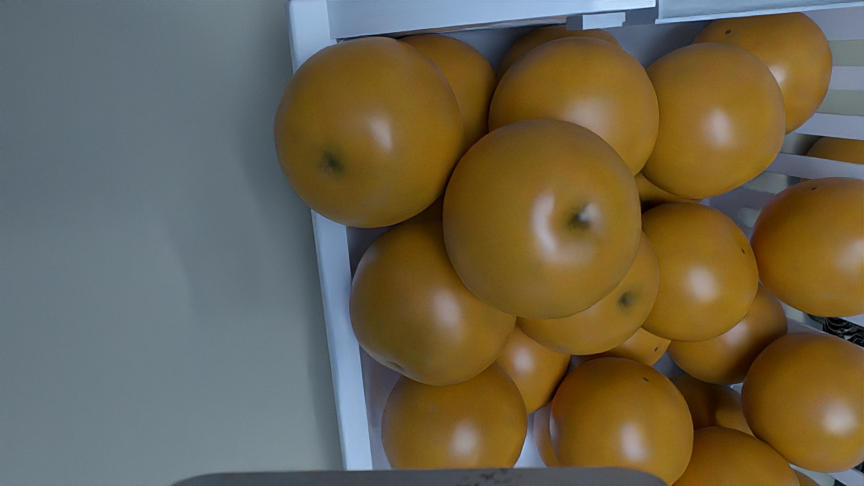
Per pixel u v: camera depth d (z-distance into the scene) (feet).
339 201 0.781
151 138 1.143
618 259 0.728
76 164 1.111
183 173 1.174
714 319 1.060
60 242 1.128
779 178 1.694
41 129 1.082
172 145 1.157
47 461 1.199
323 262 0.987
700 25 1.397
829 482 2.044
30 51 1.053
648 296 0.971
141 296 1.194
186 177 1.177
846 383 1.098
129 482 1.261
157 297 1.205
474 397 0.975
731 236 1.076
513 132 0.751
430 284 0.851
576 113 0.861
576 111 0.860
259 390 1.314
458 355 0.866
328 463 1.406
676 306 1.061
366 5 0.840
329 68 0.755
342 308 1.013
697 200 1.215
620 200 0.722
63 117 1.089
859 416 1.085
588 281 0.721
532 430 1.474
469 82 0.975
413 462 0.973
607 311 0.937
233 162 1.200
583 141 0.734
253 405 1.317
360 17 0.854
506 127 0.774
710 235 1.062
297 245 1.277
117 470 1.248
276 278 1.276
